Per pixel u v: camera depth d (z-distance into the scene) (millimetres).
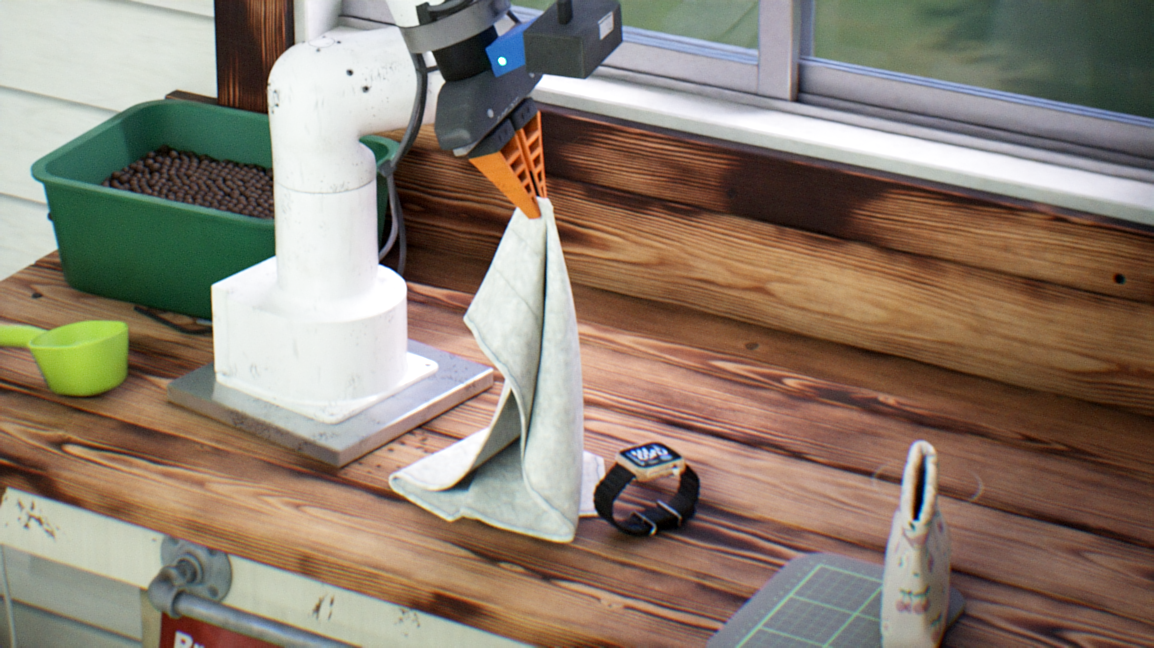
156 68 2965
